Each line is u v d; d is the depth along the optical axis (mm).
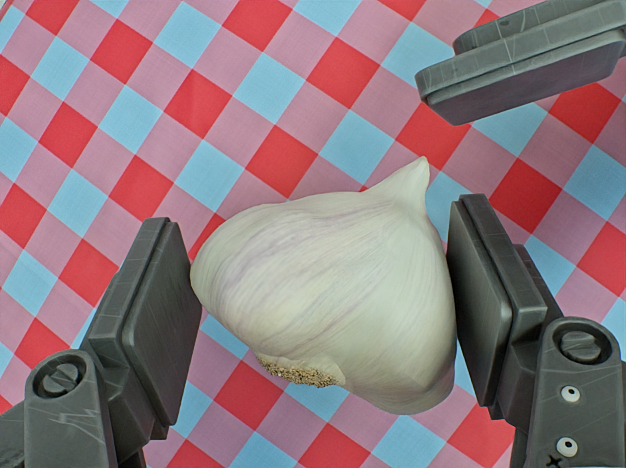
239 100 272
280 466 270
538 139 256
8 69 286
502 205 258
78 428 68
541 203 256
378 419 264
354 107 265
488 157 258
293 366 108
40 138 284
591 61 89
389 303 100
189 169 274
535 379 75
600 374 69
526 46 85
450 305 104
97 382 76
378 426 264
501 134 258
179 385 105
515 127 257
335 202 114
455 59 90
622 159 251
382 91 264
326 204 113
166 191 276
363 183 265
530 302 80
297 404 269
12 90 286
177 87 275
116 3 279
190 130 274
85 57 281
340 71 266
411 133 262
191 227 274
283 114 269
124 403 82
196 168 274
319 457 268
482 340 94
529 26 91
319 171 267
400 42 263
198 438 274
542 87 101
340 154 266
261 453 271
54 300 283
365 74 265
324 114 267
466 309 104
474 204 105
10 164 286
